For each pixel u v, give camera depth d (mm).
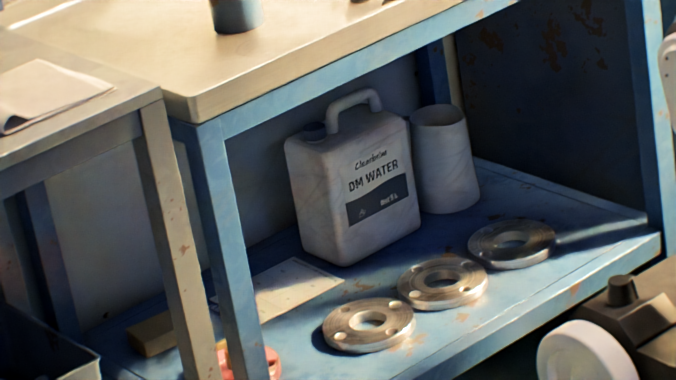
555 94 3571
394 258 3401
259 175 3533
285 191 3582
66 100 2565
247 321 2776
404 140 3400
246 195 3524
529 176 3607
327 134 3363
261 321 3271
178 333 2738
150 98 2574
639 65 3216
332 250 3390
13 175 2473
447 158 3481
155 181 2613
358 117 3408
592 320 3121
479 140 3805
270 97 2710
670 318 3103
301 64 2725
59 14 3118
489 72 3697
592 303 3127
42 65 2698
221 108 2653
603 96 3470
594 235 3359
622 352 3053
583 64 3478
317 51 2738
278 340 3207
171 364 3192
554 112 3593
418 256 3393
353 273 3375
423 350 3104
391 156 3388
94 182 3304
